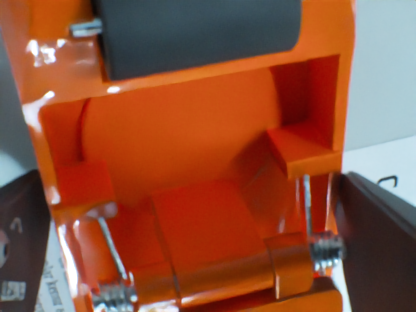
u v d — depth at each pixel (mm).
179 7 105
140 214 159
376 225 120
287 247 136
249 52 113
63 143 144
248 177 156
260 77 145
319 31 124
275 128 151
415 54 159
